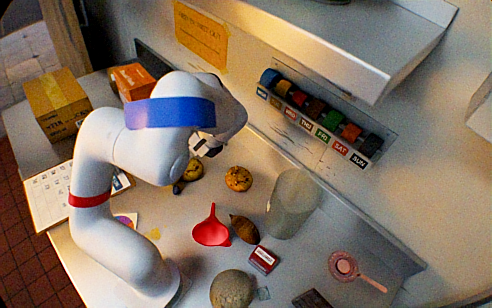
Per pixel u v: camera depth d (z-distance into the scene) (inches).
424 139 19.26
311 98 25.24
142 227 27.12
